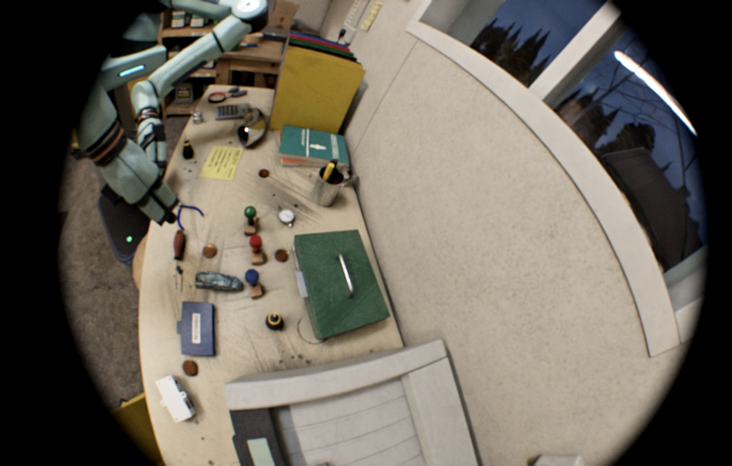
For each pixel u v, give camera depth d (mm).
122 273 682
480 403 338
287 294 471
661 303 115
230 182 537
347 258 523
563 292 238
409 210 528
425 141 469
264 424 182
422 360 313
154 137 193
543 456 193
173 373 258
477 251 370
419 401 274
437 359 326
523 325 288
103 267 610
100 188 132
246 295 423
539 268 272
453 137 401
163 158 343
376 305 492
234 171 559
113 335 514
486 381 335
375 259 637
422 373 303
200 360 304
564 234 240
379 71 620
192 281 372
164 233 378
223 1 268
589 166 198
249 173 583
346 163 738
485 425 318
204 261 408
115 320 556
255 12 319
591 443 139
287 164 656
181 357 285
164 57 329
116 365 454
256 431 173
